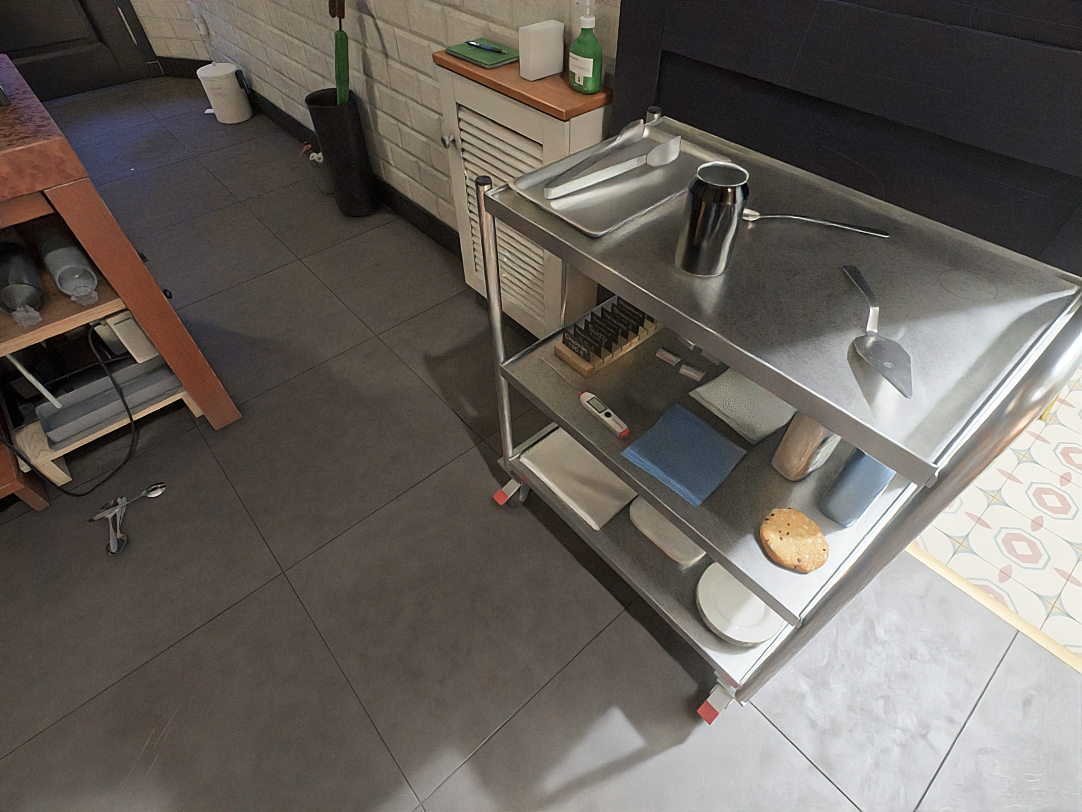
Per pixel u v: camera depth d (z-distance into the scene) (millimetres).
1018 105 691
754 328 615
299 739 1101
